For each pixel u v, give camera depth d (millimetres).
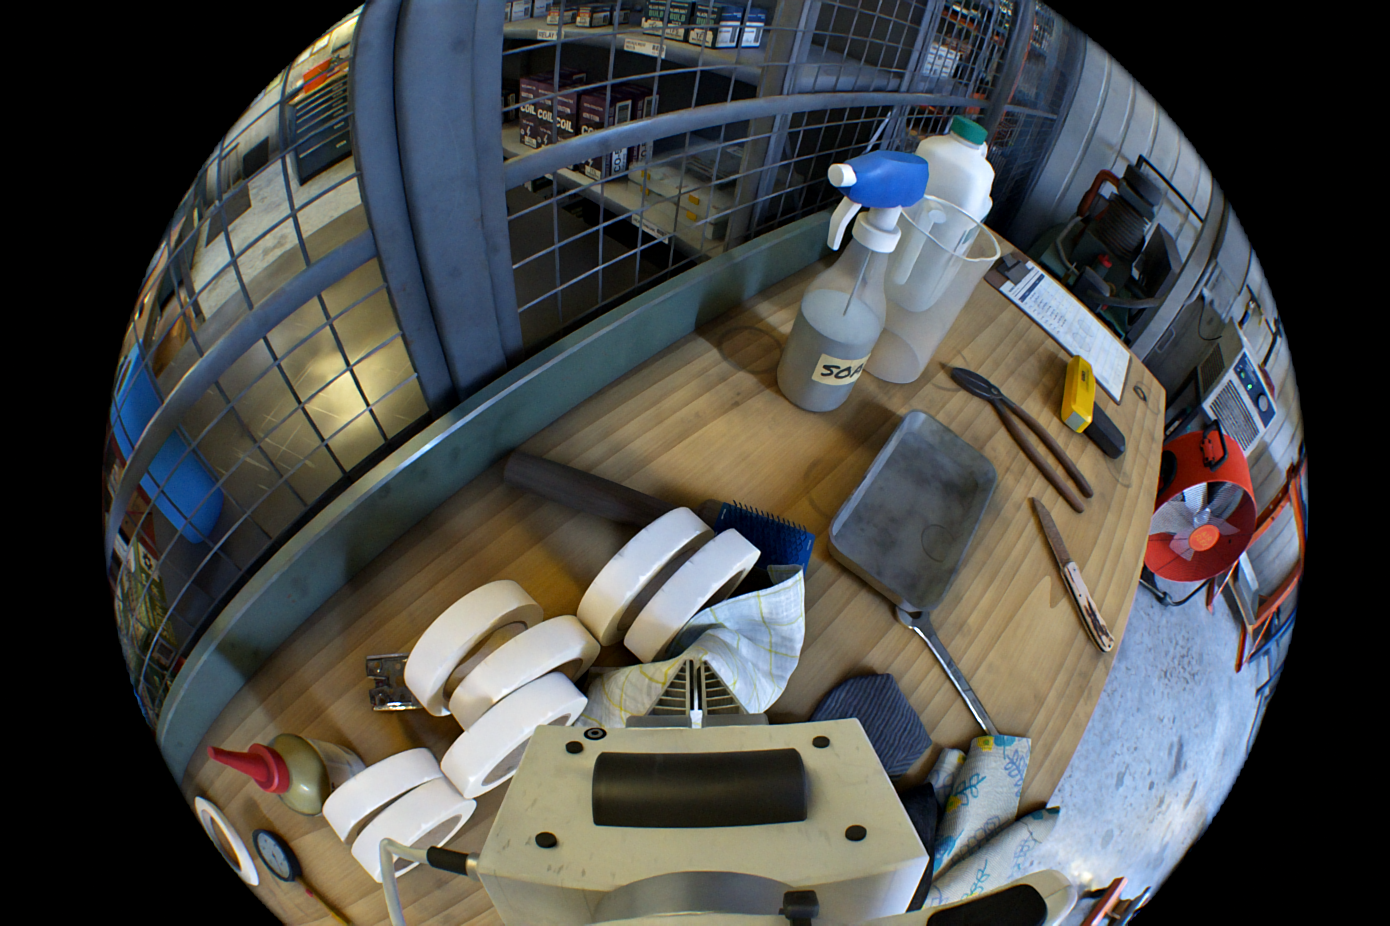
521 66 1156
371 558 406
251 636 309
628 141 384
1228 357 1203
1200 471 1121
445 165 260
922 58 553
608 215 1407
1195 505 1270
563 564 438
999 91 813
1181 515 1241
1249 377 1072
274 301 237
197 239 2114
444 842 305
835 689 413
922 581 461
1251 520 1053
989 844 336
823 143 864
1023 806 370
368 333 543
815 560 471
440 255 315
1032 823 345
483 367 436
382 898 261
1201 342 1559
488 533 441
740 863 115
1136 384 727
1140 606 1551
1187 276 622
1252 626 1433
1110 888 844
